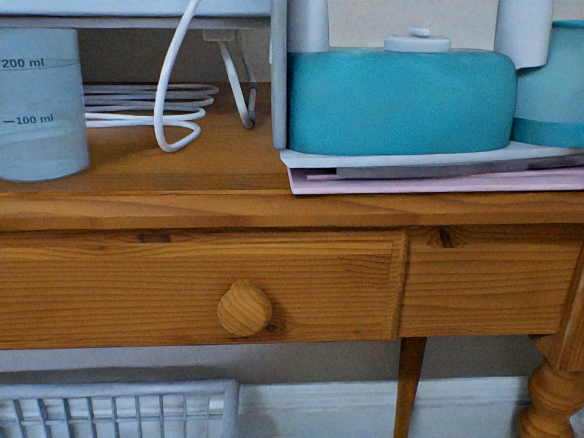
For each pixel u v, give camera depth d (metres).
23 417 0.860
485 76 0.291
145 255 0.310
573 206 0.299
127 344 0.341
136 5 0.346
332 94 0.281
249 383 0.945
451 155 0.297
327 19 0.301
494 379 0.965
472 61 0.293
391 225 0.297
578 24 0.304
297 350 0.918
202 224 0.290
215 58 0.696
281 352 0.918
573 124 0.306
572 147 0.311
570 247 0.347
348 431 0.980
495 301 0.363
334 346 0.918
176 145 0.362
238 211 0.289
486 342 0.932
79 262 0.310
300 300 0.330
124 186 0.296
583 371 0.391
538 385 0.415
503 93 0.294
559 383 0.402
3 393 0.820
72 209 0.285
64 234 0.305
